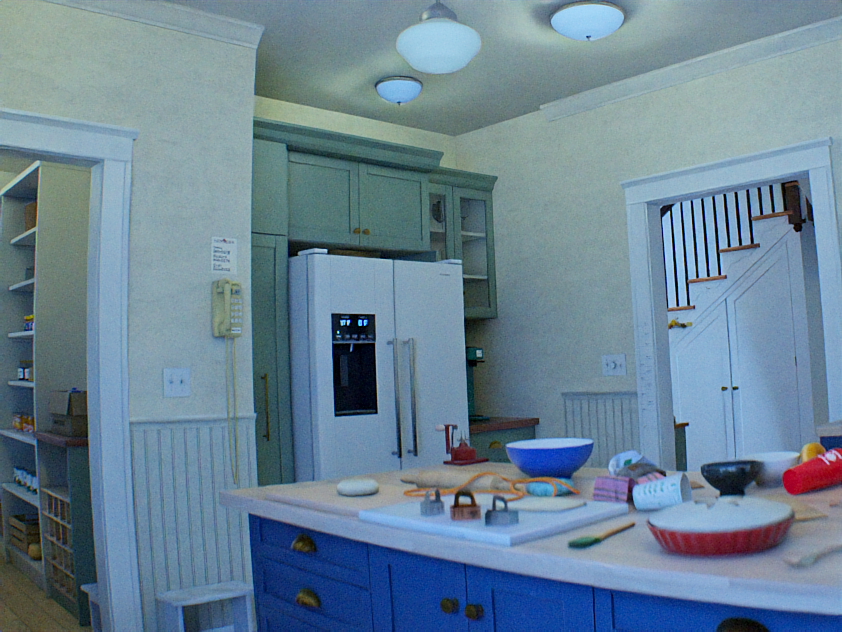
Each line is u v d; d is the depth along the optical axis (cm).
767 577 111.9
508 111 511.8
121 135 307.3
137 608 277.4
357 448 372.0
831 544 126.7
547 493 199.5
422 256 463.4
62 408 375.1
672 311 658.9
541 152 508.0
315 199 411.5
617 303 459.1
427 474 214.1
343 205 423.7
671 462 434.5
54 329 414.3
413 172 461.2
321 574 195.2
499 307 518.7
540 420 487.3
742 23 387.0
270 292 375.5
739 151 417.5
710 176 425.3
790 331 591.5
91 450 287.7
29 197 497.7
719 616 124.3
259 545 216.0
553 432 479.8
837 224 377.1
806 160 390.0
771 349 601.1
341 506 182.7
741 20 383.3
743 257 622.7
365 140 423.7
